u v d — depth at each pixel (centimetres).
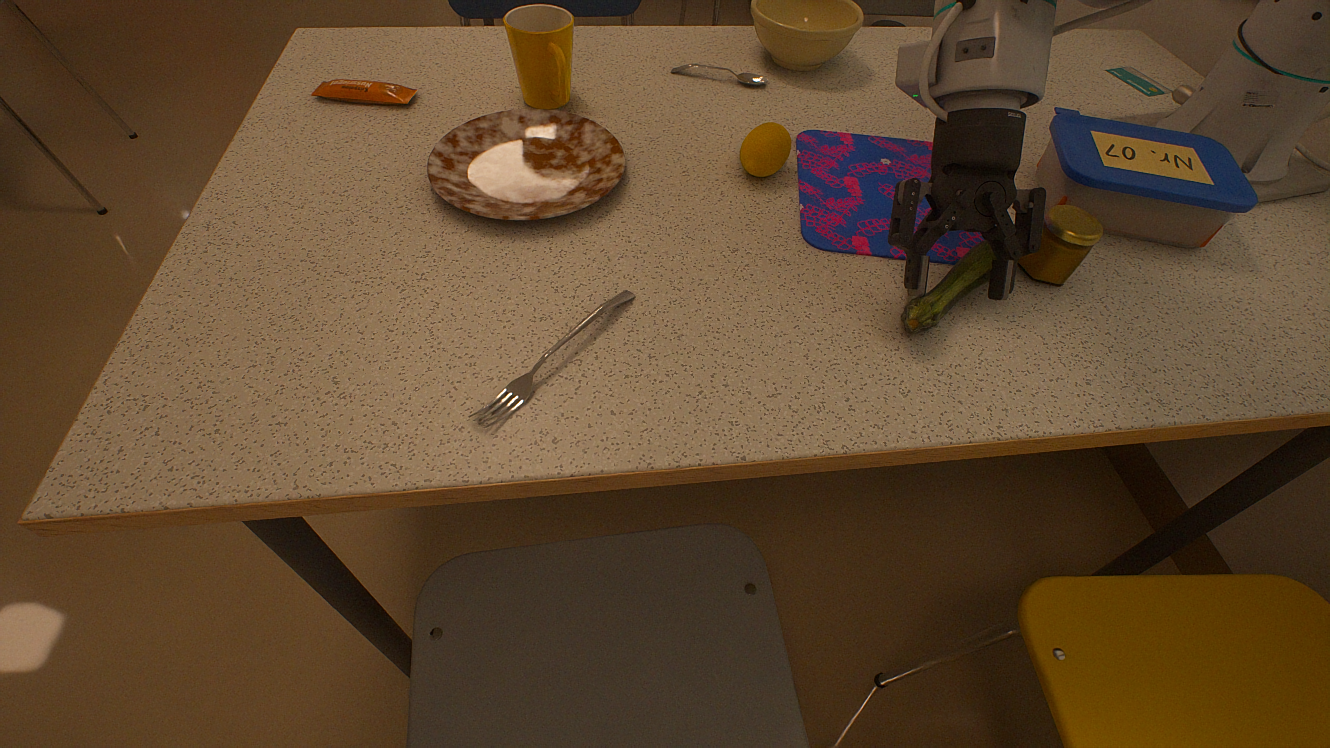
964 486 134.4
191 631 108.0
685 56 92.5
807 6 94.1
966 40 52.3
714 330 57.8
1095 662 67.7
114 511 43.9
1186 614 71.6
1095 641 69.2
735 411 52.1
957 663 111.3
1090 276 65.5
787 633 113.2
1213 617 71.5
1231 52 73.2
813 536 125.4
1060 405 54.3
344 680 104.6
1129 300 63.5
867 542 125.2
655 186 71.5
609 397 52.4
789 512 128.5
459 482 46.8
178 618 109.2
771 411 52.3
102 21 251.4
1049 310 61.9
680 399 52.6
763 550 123.0
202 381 51.3
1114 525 130.2
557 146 74.8
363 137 74.9
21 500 121.3
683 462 48.8
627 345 56.1
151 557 115.7
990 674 110.4
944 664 111.1
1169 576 74.5
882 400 53.7
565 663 65.1
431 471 47.2
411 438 48.9
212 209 65.1
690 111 82.5
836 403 53.2
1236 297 64.7
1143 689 66.2
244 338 54.4
